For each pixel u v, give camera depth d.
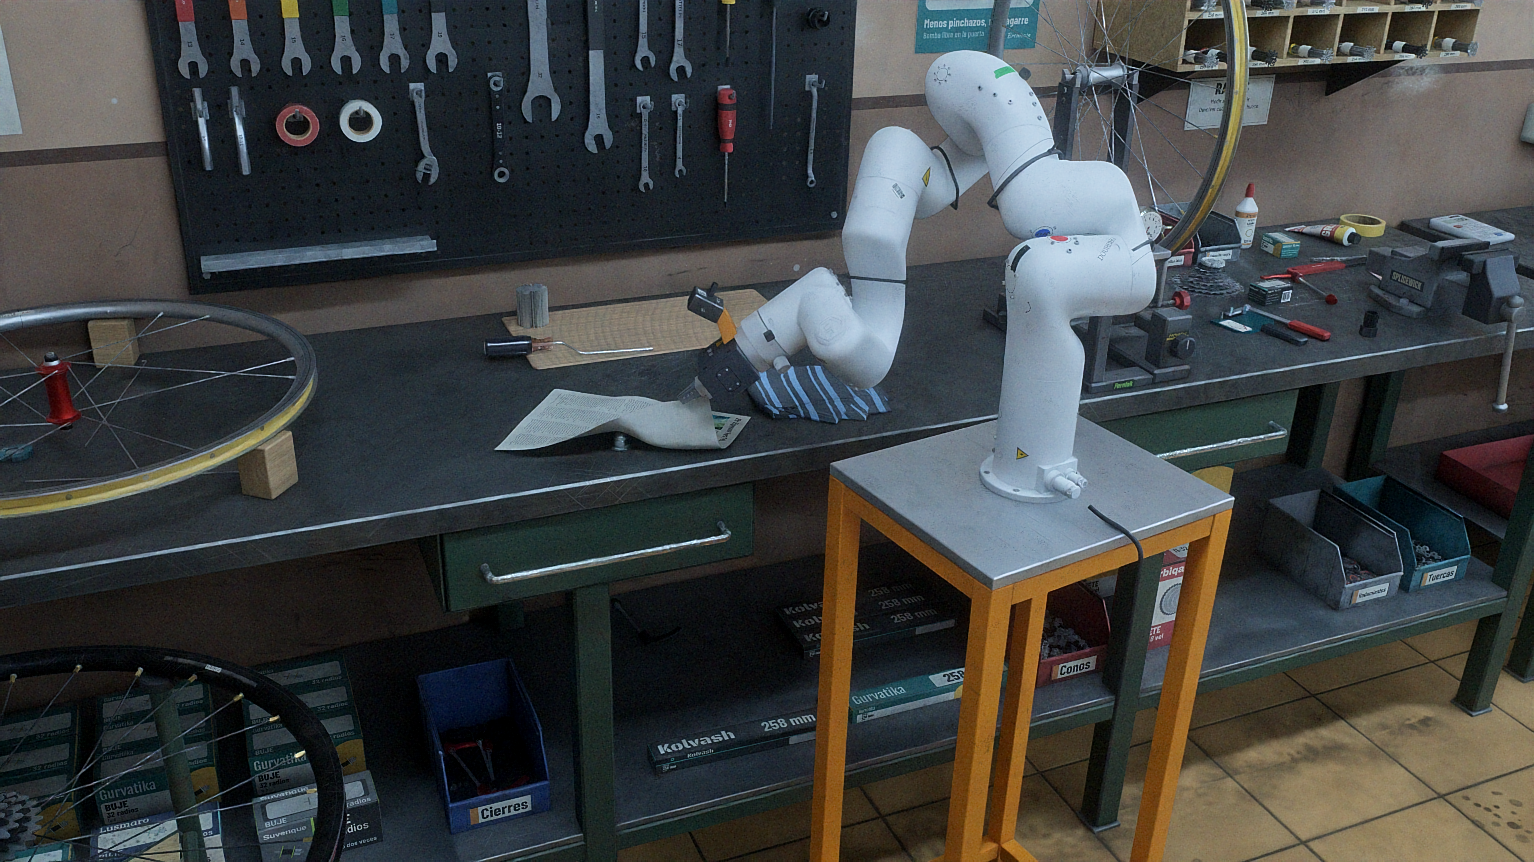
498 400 1.927
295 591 2.323
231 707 2.210
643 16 2.124
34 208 1.921
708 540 1.779
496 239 2.190
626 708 2.238
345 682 2.157
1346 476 3.293
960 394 1.992
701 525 1.814
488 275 2.228
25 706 2.216
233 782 2.045
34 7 1.820
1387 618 2.549
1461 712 2.784
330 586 2.345
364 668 2.318
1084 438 1.806
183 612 2.258
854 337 1.647
